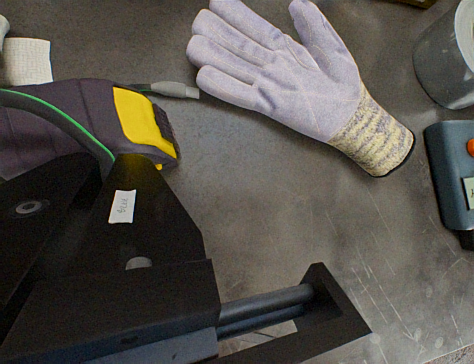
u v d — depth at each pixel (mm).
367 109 201
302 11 188
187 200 186
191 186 188
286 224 207
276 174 210
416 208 251
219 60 182
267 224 202
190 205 186
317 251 212
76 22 180
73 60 176
